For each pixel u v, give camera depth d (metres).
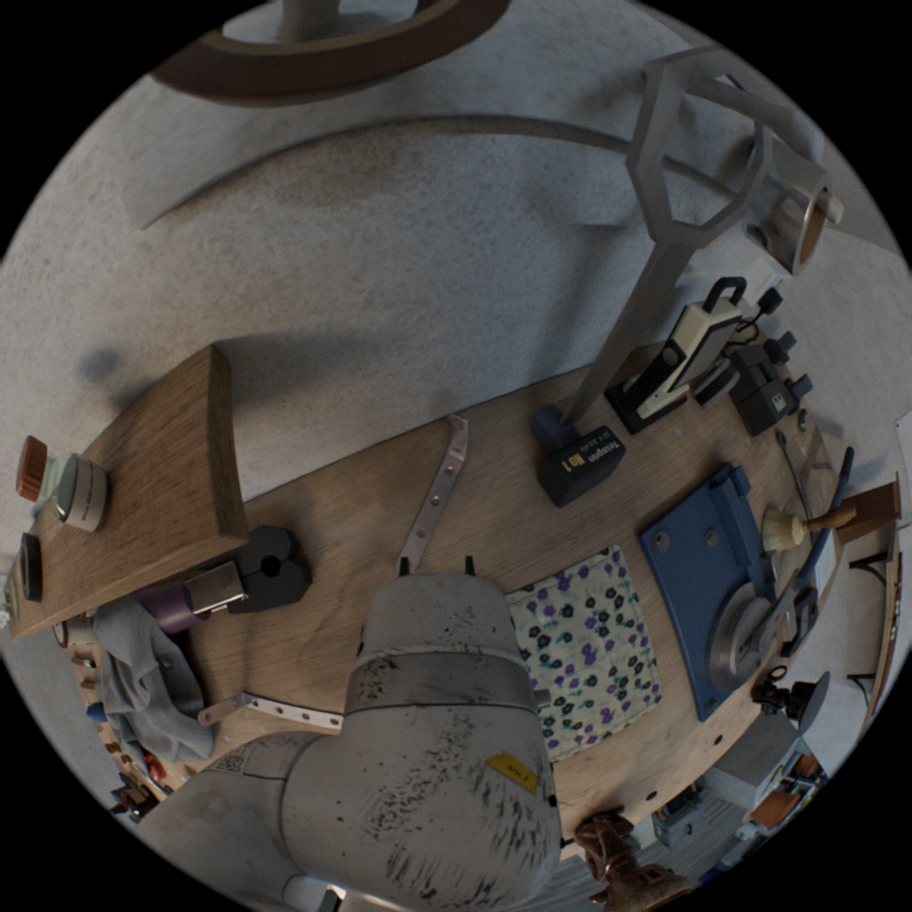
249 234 0.081
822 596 0.213
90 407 0.081
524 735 0.067
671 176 0.103
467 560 0.172
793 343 0.314
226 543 0.093
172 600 0.188
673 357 0.207
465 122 0.069
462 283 0.163
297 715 0.200
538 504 0.283
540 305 0.209
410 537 0.268
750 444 0.312
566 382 0.330
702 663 0.207
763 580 0.224
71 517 0.055
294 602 0.231
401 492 0.285
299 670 0.221
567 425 0.268
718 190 0.109
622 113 0.054
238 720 0.188
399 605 0.126
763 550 0.238
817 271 0.201
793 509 0.276
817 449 0.318
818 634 0.319
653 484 0.290
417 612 0.120
